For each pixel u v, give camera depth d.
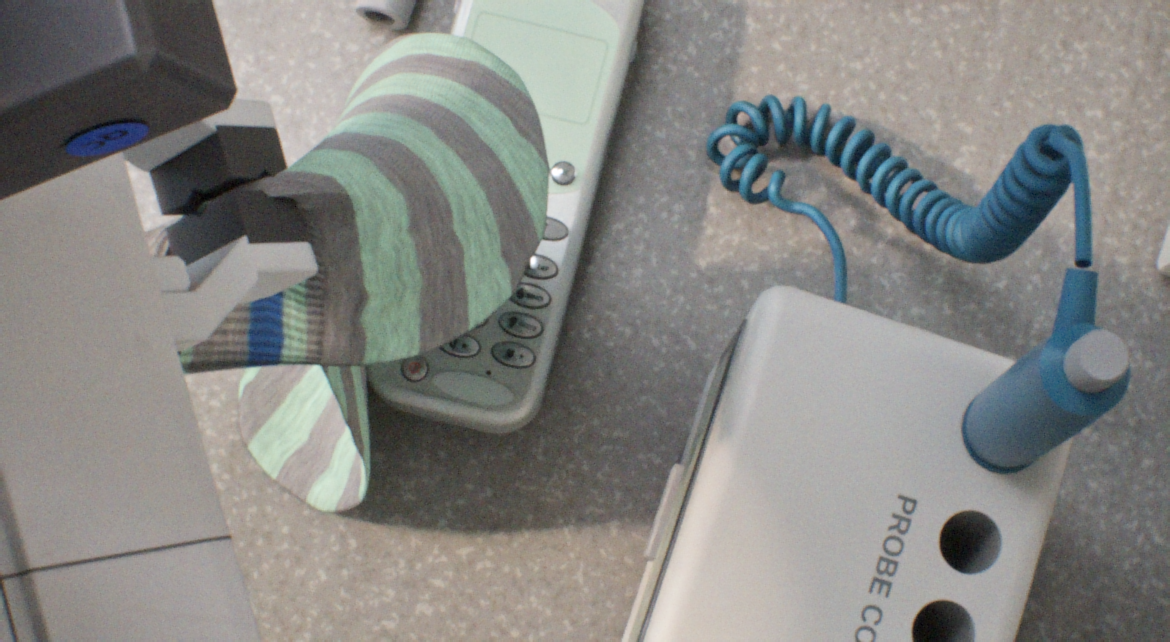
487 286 0.356
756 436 0.365
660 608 0.362
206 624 0.247
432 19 0.498
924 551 0.362
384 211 0.320
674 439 0.479
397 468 0.476
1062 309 0.319
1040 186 0.363
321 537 0.472
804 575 0.361
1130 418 0.484
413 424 0.478
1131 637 0.474
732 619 0.359
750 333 0.372
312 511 0.473
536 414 0.480
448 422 0.474
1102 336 0.298
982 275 0.490
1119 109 0.500
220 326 0.341
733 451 0.365
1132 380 0.486
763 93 0.497
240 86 0.493
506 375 0.458
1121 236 0.493
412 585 0.470
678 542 0.367
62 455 0.237
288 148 0.490
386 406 0.479
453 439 0.478
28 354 0.238
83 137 0.180
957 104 0.499
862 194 0.493
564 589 0.472
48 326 0.243
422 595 0.470
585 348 0.483
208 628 0.247
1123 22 0.505
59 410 0.239
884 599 0.360
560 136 0.469
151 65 0.168
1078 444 0.483
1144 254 0.493
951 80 0.500
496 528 0.474
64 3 0.169
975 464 0.366
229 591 0.253
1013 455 0.348
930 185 0.462
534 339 0.460
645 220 0.490
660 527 0.434
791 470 0.364
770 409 0.366
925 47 0.501
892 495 0.364
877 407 0.367
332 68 0.495
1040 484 0.366
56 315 0.244
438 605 0.470
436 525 0.473
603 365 0.482
